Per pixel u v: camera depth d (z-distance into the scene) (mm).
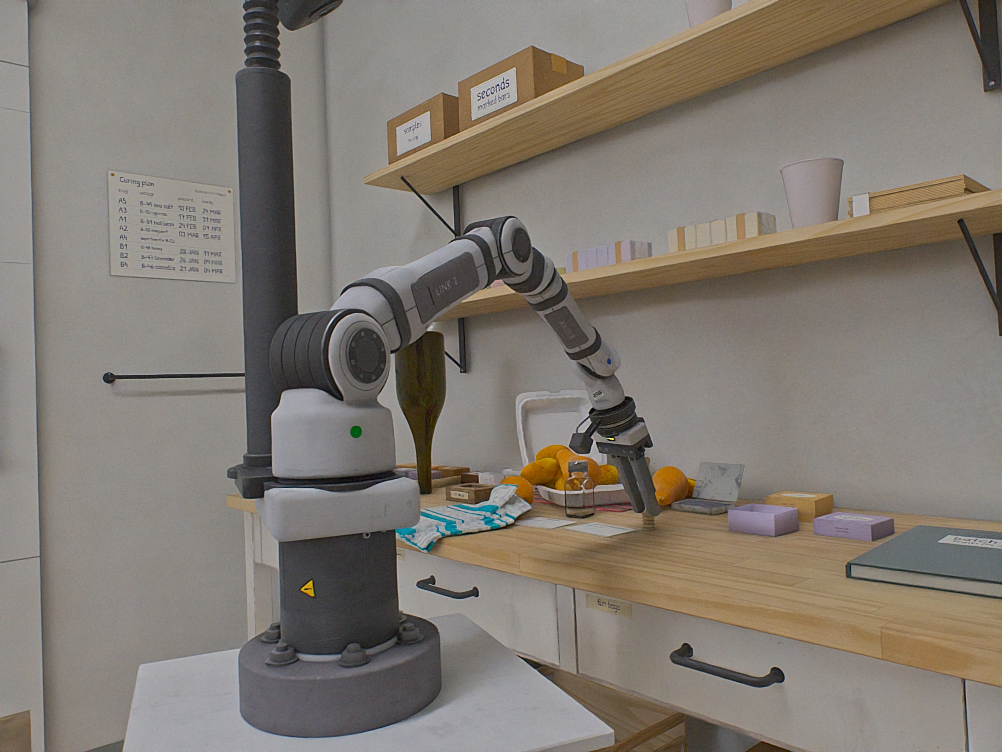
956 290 1143
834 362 1285
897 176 1205
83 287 2070
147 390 2167
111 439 2097
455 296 773
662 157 1547
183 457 2224
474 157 1796
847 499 1271
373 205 2378
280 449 617
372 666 582
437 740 552
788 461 1349
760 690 789
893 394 1213
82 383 2056
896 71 1204
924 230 1044
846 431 1271
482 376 1986
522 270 873
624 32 1617
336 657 598
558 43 1764
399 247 2271
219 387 2305
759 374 1390
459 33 2042
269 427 706
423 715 596
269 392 707
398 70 2265
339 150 2534
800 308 1329
